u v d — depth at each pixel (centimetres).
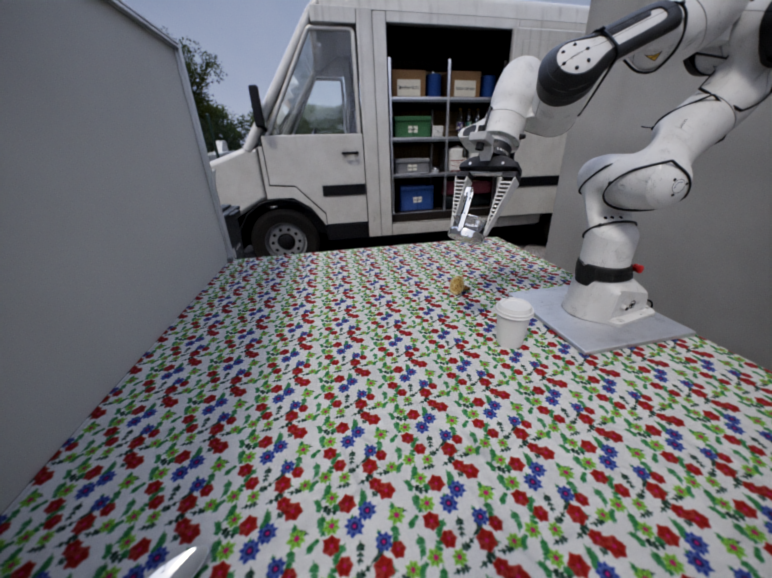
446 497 39.1
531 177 330.7
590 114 153.2
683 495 38.2
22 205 45.4
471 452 44.9
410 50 395.9
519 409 52.1
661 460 42.7
